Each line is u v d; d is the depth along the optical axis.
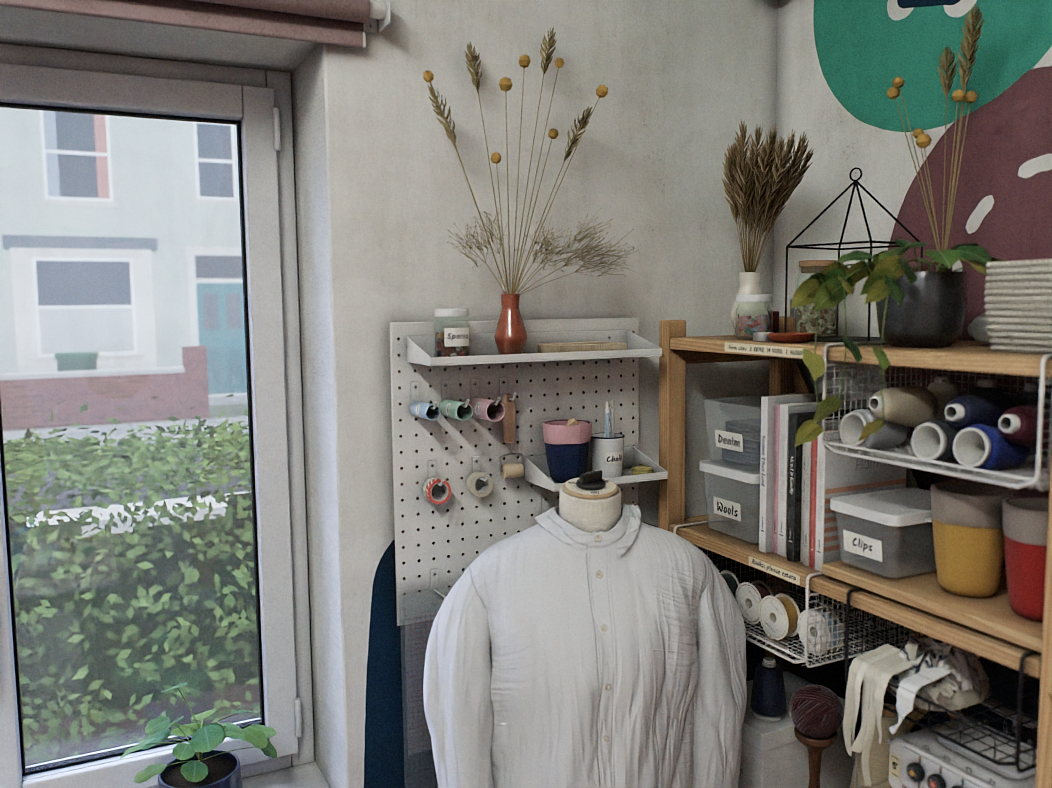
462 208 1.707
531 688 1.444
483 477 1.717
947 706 1.343
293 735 1.886
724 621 1.582
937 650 1.366
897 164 1.733
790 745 1.709
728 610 1.586
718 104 1.949
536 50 1.747
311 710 1.921
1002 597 1.317
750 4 1.965
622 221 1.866
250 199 1.757
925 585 1.375
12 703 1.646
